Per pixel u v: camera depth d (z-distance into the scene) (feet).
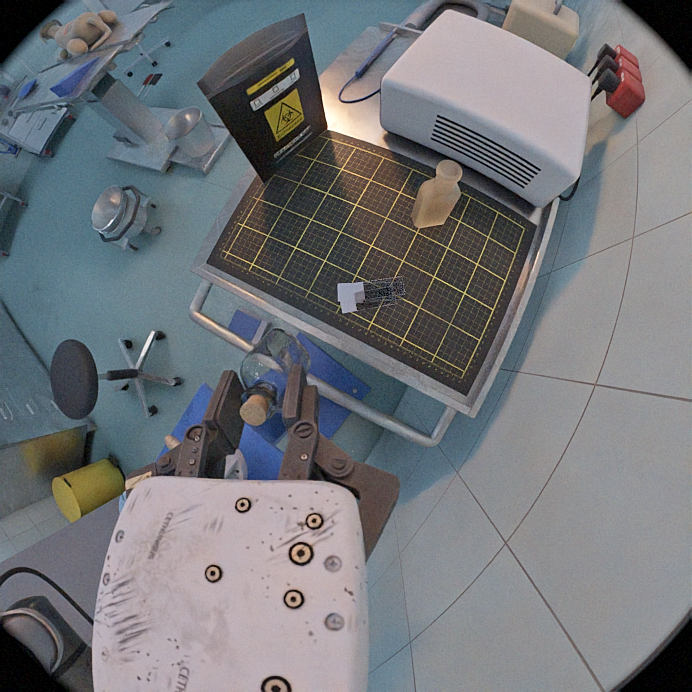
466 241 1.231
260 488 0.301
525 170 0.982
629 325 0.667
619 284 0.770
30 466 2.862
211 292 4.315
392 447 3.068
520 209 1.214
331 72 1.309
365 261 1.273
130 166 4.576
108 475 4.111
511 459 1.035
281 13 4.344
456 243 1.235
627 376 0.612
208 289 1.518
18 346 4.263
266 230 1.316
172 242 4.406
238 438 0.489
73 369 2.605
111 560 0.206
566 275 1.198
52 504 3.288
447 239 1.239
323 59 4.209
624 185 0.815
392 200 1.263
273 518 0.266
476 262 1.226
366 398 4.084
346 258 1.280
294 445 0.376
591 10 1.080
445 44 0.861
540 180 0.977
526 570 0.603
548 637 0.363
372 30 1.289
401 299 1.256
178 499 0.283
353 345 1.284
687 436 0.332
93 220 3.473
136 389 4.451
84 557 2.149
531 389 1.145
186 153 4.245
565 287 1.175
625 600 0.262
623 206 0.814
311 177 1.300
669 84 0.393
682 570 0.183
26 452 2.758
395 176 1.262
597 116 1.117
